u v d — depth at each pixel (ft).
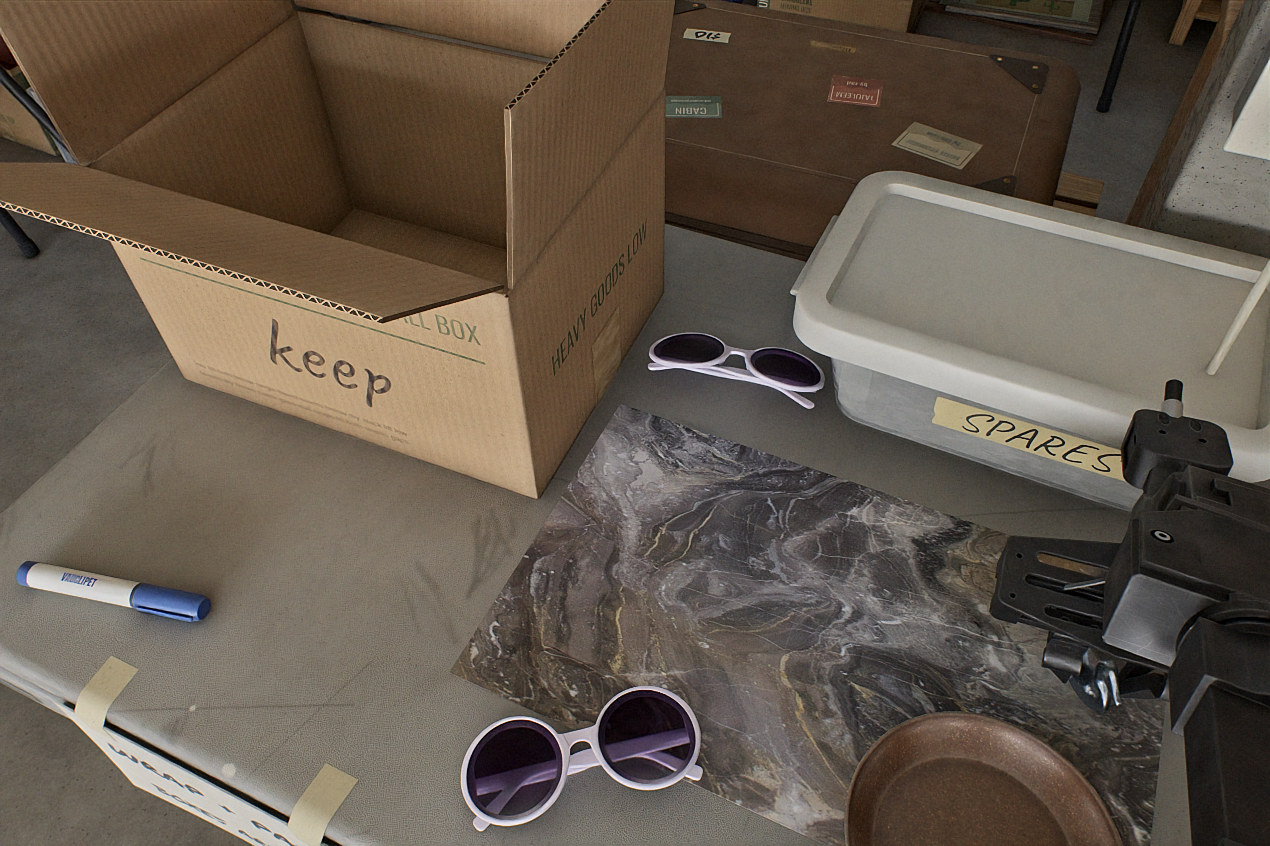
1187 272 2.256
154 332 6.301
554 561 2.220
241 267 1.577
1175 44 8.451
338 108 2.811
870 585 2.163
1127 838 1.801
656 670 2.037
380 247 2.968
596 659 2.056
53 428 5.768
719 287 2.840
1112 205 6.986
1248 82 2.104
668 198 3.661
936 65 3.981
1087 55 8.368
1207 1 8.329
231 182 2.569
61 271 6.724
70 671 2.068
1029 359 2.082
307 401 2.441
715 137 3.670
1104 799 1.848
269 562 2.238
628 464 2.404
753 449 2.428
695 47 4.120
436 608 2.149
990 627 2.089
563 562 2.218
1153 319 2.155
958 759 1.886
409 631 2.113
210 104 2.426
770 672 2.029
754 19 4.271
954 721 1.882
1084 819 1.779
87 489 2.390
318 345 2.232
